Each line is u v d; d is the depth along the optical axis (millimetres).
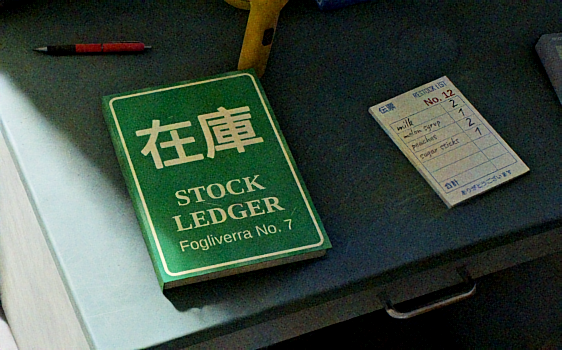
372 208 1092
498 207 1089
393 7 1235
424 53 1198
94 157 1133
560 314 1491
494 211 1087
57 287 1189
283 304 1038
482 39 1207
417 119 1143
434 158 1116
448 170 1107
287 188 1080
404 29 1217
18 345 1787
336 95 1170
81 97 1176
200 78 1158
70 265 1064
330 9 1236
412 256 1061
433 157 1116
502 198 1095
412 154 1119
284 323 1110
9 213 1396
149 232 1057
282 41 1212
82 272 1060
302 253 1040
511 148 1128
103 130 1151
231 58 1200
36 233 1220
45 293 1295
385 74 1184
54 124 1157
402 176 1112
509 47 1200
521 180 1106
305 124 1150
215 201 1074
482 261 1150
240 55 1175
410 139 1129
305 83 1179
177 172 1094
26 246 1333
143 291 1047
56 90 1182
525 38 1206
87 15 1239
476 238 1071
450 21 1222
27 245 1322
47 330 1377
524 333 1591
